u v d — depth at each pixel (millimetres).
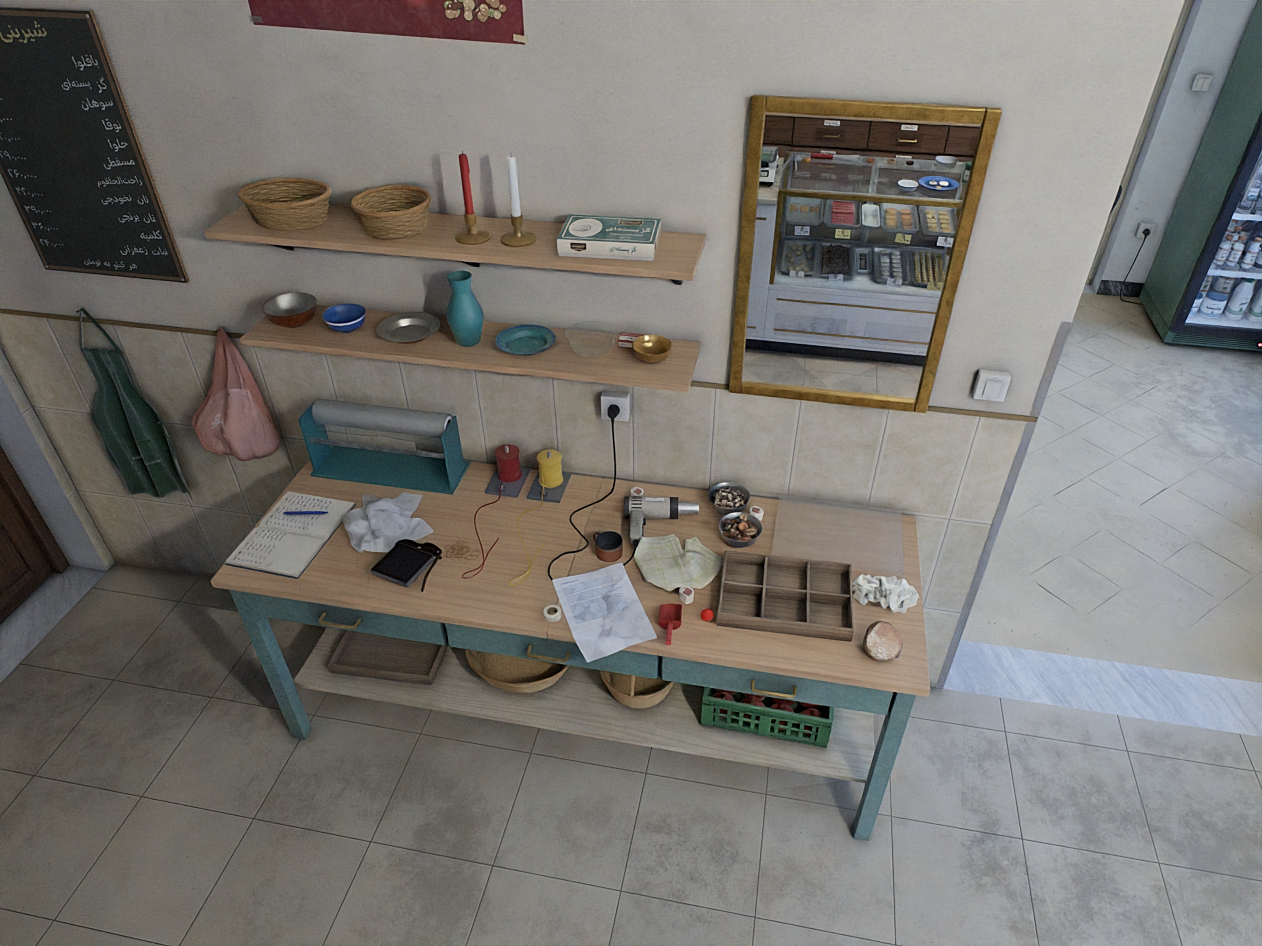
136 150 2402
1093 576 3588
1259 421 4465
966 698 3107
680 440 2675
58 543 3559
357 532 2595
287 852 2657
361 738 2976
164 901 2540
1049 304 2184
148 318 2785
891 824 2729
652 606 2379
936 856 2648
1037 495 3998
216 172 2410
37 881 2587
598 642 2286
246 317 2705
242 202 2453
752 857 2645
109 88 2302
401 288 2528
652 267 2085
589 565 2505
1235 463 4188
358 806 2777
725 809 2769
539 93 2105
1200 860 2638
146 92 2302
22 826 2724
